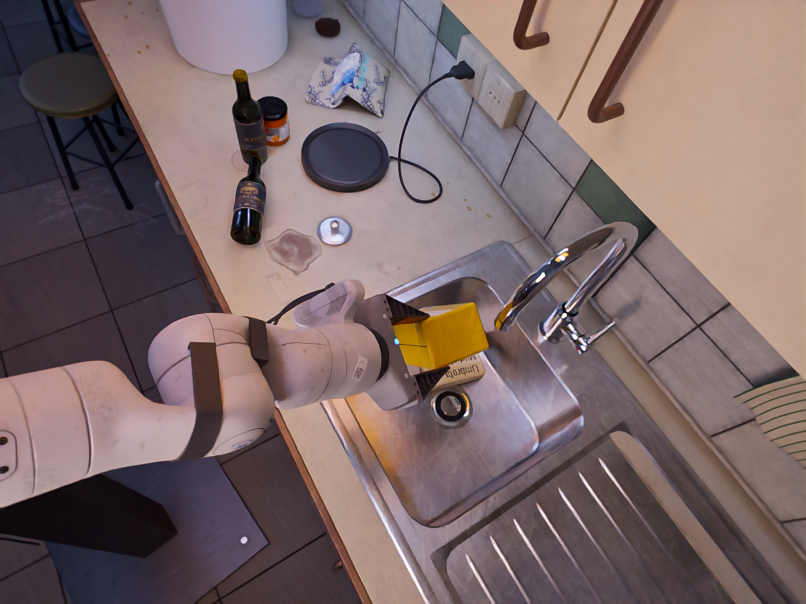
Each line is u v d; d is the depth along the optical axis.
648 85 0.354
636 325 0.907
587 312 0.973
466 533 0.747
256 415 0.360
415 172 1.095
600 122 0.372
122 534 1.174
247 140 0.981
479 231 1.037
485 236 1.032
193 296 1.860
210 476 1.554
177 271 1.902
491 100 0.955
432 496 0.920
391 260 0.972
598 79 0.387
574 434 0.859
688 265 0.764
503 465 0.965
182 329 0.367
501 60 0.469
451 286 0.975
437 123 1.181
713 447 0.859
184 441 0.334
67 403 0.290
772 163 0.305
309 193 1.027
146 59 1.157
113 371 0.320
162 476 1.536
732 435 0.821
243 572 1.452
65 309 1.770
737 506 0.823
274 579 1.454
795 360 0.342
